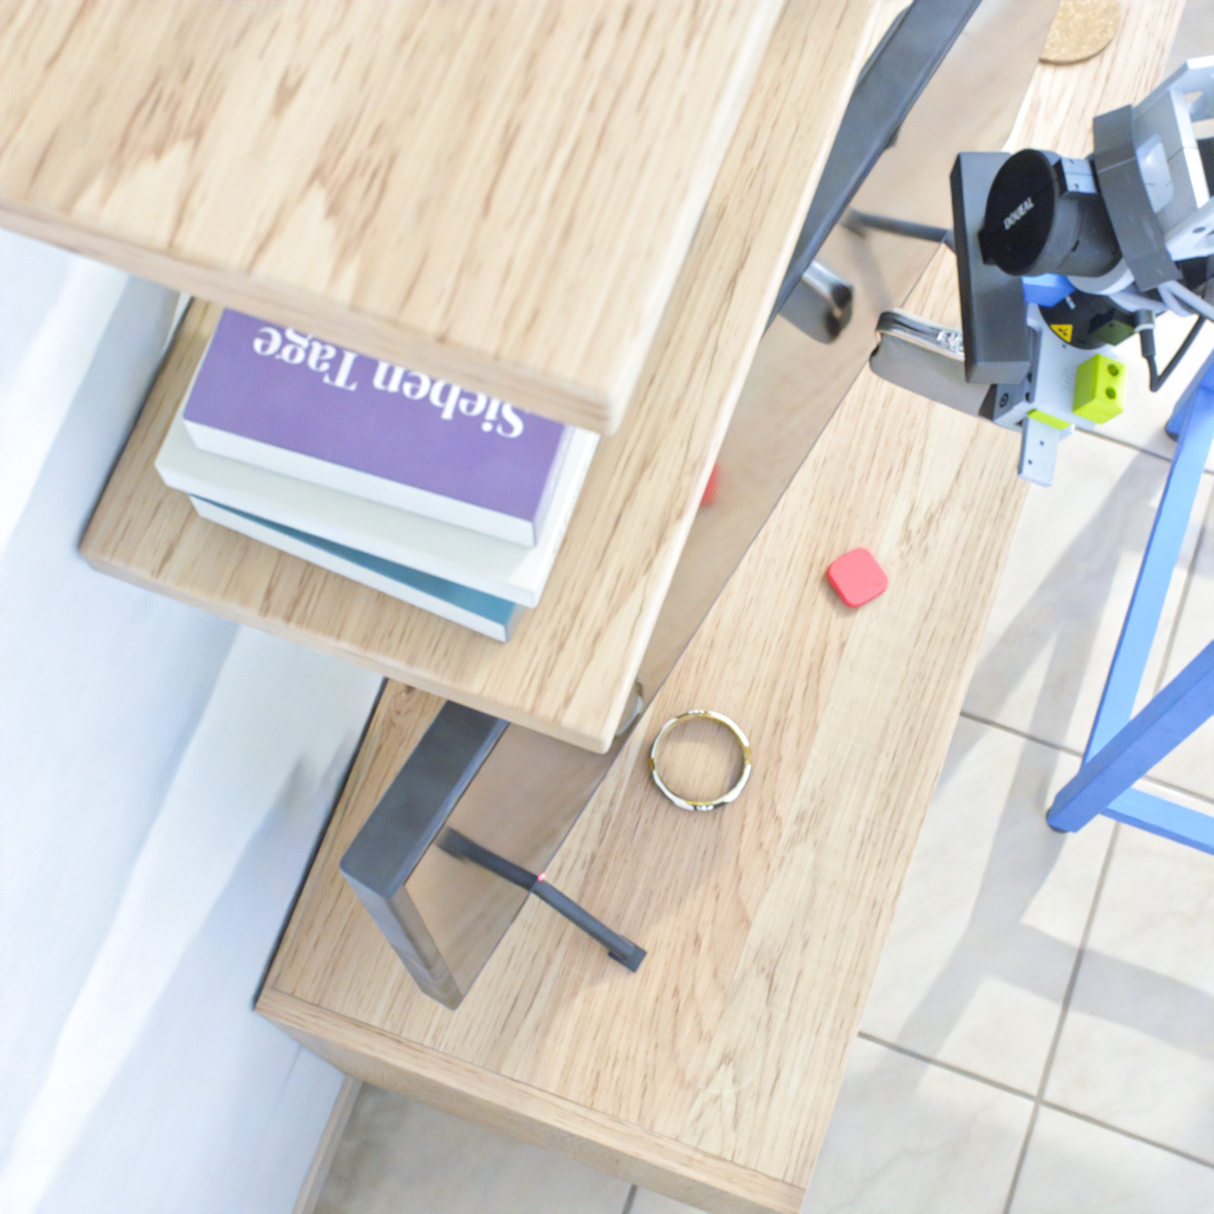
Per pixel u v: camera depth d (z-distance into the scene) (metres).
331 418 0.647
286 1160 1.668
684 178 0.444
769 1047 1.302
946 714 1.370
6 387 0.637
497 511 0.638
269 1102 1.503
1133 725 1.665
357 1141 1.882
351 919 1.324
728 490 1.107
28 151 0.445
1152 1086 1.905
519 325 0.433
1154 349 1.053
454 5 0.457
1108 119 0.986
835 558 1.403
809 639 1.385
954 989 1.930
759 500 1.255
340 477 0.653
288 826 1.249
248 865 1.180
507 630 0.711
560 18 0.456
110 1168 1.103
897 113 0.965
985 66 1.130
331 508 0.665
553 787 1.110
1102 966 1.938
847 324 1.186
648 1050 1.301
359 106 0.449
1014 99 1.341
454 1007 1.241
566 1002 1.309
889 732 1.366
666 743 1.362
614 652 0.724
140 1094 1.113
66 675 0.777
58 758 0.800
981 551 1.405
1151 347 1.053
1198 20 2.253
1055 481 2.087
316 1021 1.304
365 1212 1.863
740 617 1.389
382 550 0.671
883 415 1.435
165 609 0.869
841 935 1.324
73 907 0.884
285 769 1.189
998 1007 1.925
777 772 1.357
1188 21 2.253
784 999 1.312
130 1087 1.086
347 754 1.351
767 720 1.367
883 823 1.347
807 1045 1.303
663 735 1.353
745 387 0.971
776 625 1.388
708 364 0.758
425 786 0.864
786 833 1.344
